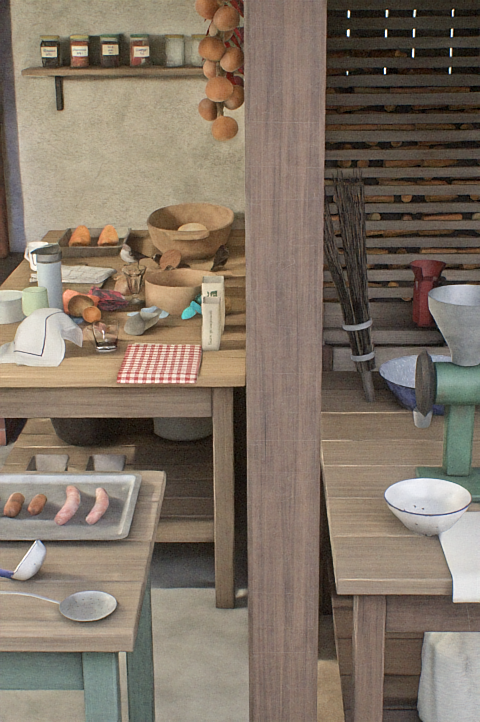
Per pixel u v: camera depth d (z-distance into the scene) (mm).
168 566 3845
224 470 3437
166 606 3598
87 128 5221
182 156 5252
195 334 3693
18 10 5068
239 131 5213
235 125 3086
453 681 2579
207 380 3308
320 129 1575
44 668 2115
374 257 4790
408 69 4600
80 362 3428
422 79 4564
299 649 1824
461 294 2549
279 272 1636
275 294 1646
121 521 2448
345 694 2812
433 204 4717
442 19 4493
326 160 4749
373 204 4721
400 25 4503
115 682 2109
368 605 2272
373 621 2282
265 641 1821
